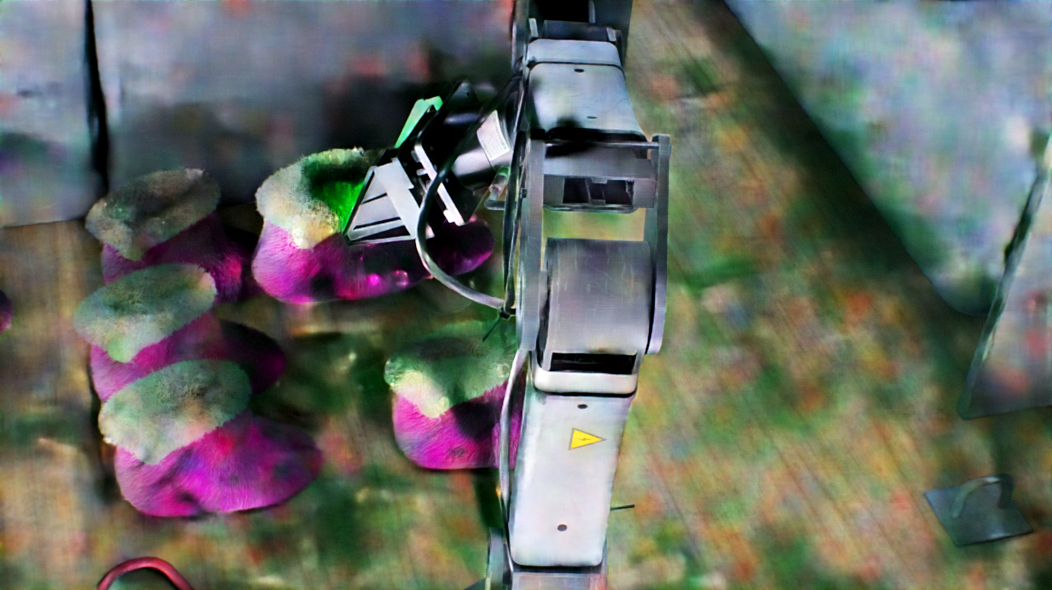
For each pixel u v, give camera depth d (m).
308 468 1.347
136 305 1.356
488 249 1.581
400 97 1.603
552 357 1.012
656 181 0.947
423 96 1.310
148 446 1.263
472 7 1.561
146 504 1.314
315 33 1.529
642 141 0.980
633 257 0.942
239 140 1.581
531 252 0.931
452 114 1.259
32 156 1.525
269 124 1.579
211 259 1.493
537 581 1.120
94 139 1.535
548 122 0.985
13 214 1.560
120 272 1.474
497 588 1.129
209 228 1.474
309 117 1.587
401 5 1.537
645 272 0.937
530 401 1.010
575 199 0.954
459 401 1.334
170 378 1.285
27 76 1.471
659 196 0.941
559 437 1.031
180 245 1.460
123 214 1.438
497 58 1.607
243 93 1.548
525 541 1.093
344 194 1.310
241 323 1.443
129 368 1.373
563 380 0.977
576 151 0.977
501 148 1.228
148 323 1.344
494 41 1.593
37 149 1.522
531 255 0.931
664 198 0.941
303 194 1.313
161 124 1.544
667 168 0.943
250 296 1.525
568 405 1.000
